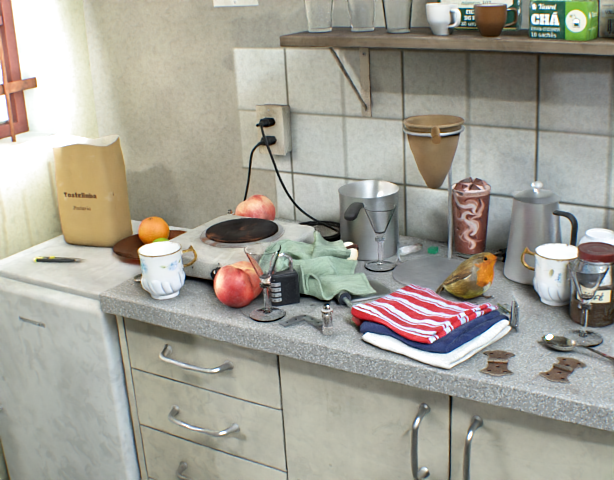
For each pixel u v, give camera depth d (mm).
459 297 1553
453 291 1533
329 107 1898
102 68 2234
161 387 1715
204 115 2098
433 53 1722
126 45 2163
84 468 1935
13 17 2144
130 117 2236
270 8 1896
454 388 1285
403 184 1860
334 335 1430
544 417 1261
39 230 2186
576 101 1595
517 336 1386
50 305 1800
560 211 1546
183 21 2039
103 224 2056
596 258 1360
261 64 1958
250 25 1939
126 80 2201
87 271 1931
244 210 1937
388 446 1444
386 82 1802
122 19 2142
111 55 2202
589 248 1394
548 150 1658
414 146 1559
